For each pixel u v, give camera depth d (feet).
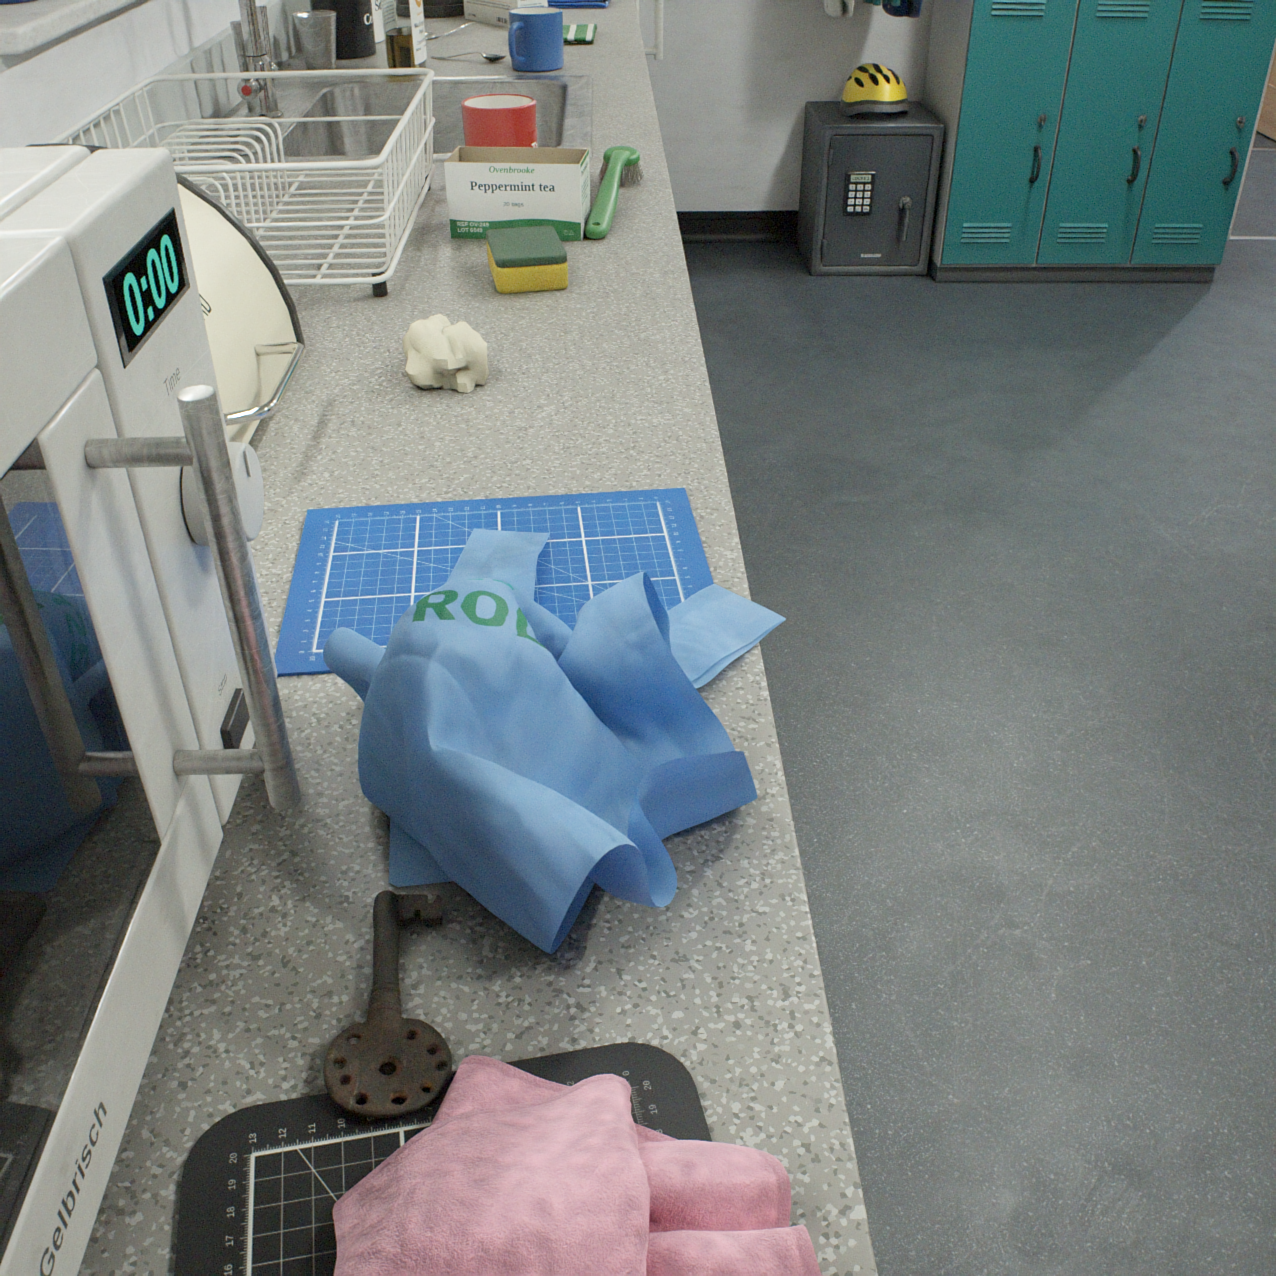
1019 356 11.005
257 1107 1.400
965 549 8.250
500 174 3.950
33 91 3.882
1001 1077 4.893
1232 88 11.520
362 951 1.601
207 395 1.239
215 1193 1.312
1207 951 5.409
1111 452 9.437
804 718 6.780
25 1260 1.085
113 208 1.347
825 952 5.430
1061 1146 4.636
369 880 1.705
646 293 3.635
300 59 6.882
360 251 3.753
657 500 2.579
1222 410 10.078
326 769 1.896
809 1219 1.297
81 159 1.503
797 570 8.037
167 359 1.515
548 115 6.334
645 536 2.458
